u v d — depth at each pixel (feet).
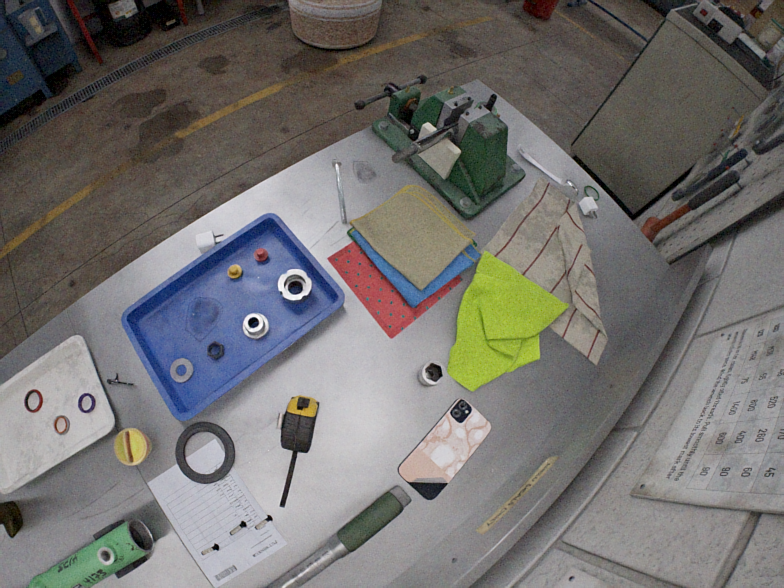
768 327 0.857
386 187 2.053
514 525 1.101
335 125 6.084
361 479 1.481
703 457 0.756
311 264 1.740
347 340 1.714
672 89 3.591
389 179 2.077
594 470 1.226
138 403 1.564
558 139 6.300
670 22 3.052
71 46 6.185
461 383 1.634
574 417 1.483
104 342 1.665
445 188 2.005
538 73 7.194
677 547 0.607
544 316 1.719
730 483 0.600
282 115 6.158
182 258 1.850
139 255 5.039
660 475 0.864
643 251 1.981
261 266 1.829
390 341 1.718
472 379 1.629
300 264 1.836
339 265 1.851
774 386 0.673
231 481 1.455
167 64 6.840
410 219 1.895
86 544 1.292
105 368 1.616
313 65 6.775
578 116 6.672
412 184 2.070
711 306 1.369
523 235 1.965
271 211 1.969
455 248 1.835
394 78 6.693
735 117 3.002
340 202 1.964
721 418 0.802
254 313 1.650
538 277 1.865
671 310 1.463
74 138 5.993
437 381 1.528
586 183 2.166
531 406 1.608
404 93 2.028
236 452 1.507
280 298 1.769
